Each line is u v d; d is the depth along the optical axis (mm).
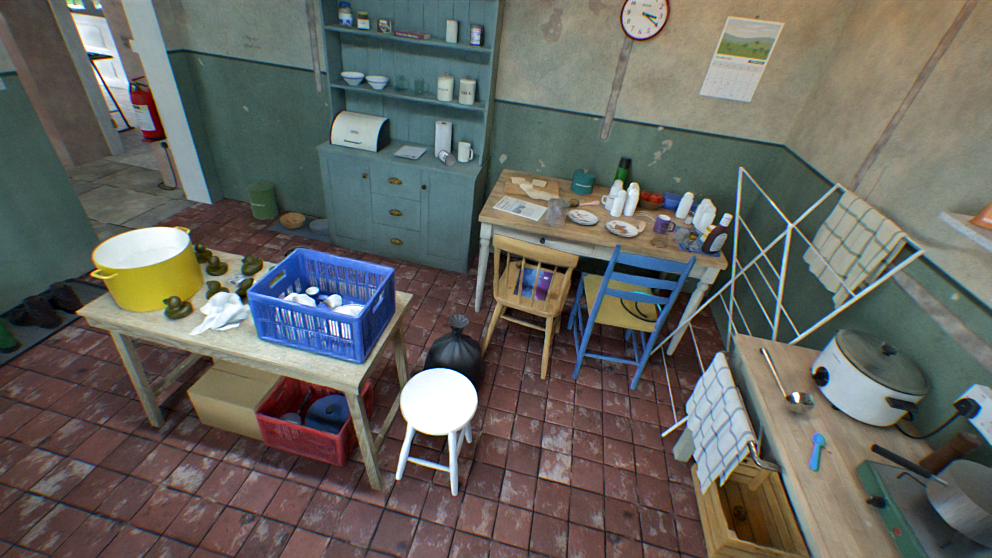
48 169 2462
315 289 1642
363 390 2057
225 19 2946
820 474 1213
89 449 1836
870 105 1927
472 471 1932
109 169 4053
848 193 1811
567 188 2888
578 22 2501
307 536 1646
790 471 1223
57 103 3779
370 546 1645
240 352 1426
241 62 3091
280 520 1688
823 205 2112
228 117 3364
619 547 1729
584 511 1835
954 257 1389
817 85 2384
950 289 1380
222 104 3313
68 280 2676
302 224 3522
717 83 2509
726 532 1627
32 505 1637
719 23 2358
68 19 3694
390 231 3117
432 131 3039
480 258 2608
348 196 3040
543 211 2537
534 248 1979
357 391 1410
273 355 1430
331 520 1702
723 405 1565
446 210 2926
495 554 1661
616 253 1945
